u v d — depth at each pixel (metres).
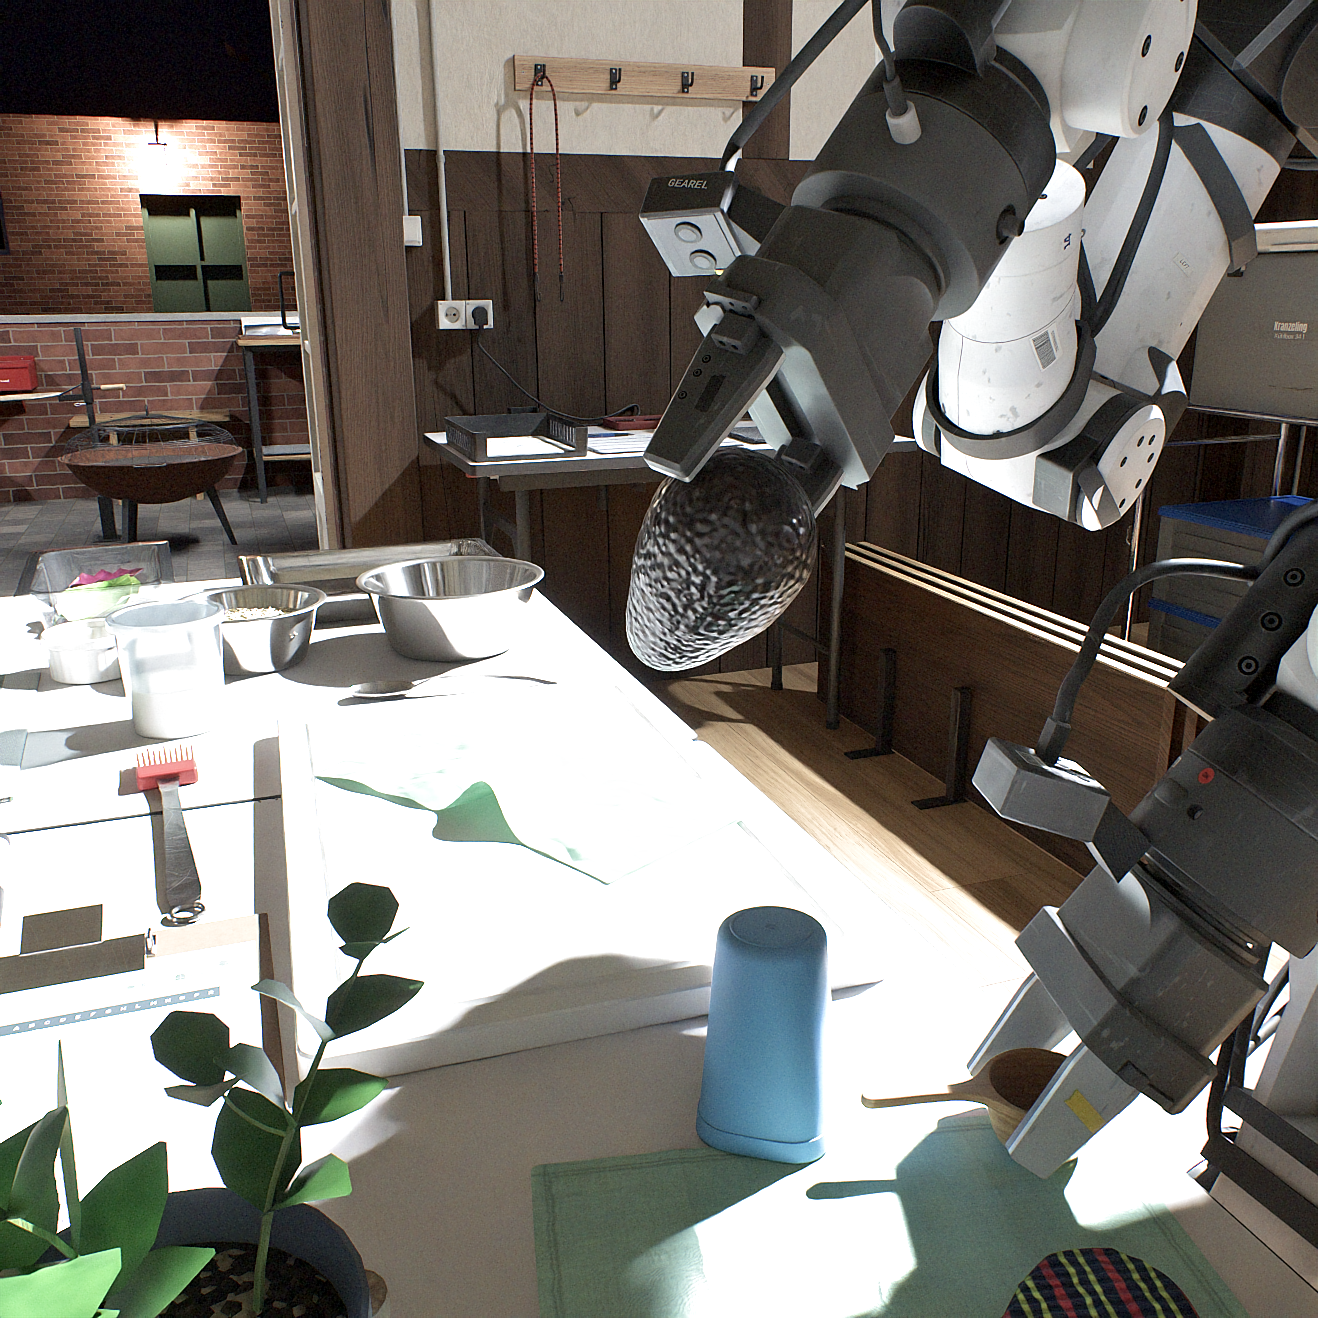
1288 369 2.500
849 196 0.484
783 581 0.451
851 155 0.475
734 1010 0.538
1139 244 0.636
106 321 6.644
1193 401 2.753
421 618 1.242
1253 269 2.556
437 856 0.799
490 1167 0.546
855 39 3.273
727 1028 0.542
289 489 7.081
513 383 3.155
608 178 3.152
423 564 1.391
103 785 0.970
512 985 0.651
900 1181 0.534
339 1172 0.345
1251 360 2.587
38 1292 0.241
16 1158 0.283
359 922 0.361
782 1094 0.539
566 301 3.202
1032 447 0.669
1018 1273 0.484
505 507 3.298
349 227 2.807
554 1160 0.550
